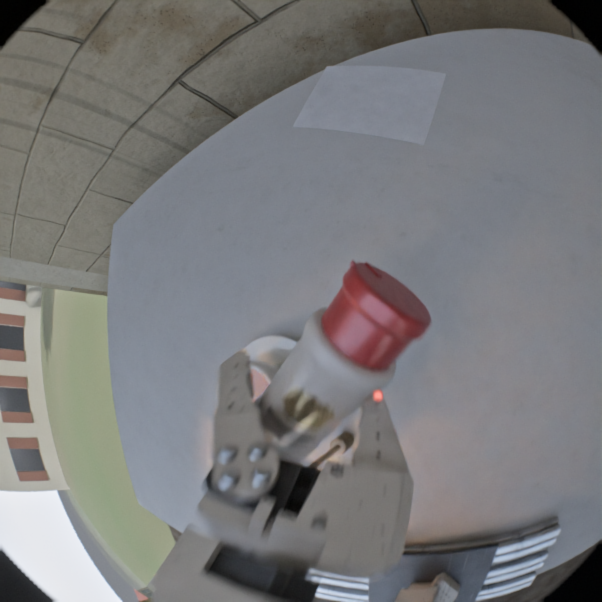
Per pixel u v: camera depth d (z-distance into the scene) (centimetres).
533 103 19.4
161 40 32.9
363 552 5.2
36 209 69.0
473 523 19.4
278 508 7.0
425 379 26.1
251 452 8.1
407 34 37.4
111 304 67.0
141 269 58.1
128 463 58.7
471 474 21.5
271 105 42.4
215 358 41.8
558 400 17.6
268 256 38.3
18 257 93.9
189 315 46.2
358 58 33.9
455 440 23.3
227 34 36.5
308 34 39.3
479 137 24.3
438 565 17.2
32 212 69.3
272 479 7.3
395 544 5.5
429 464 24.2
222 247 43.5
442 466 23.4
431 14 29.7
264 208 39.7
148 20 26.2
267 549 5.9
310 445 12.3
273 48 42.5
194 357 44.5
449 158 26.4
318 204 35.0
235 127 46.6
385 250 29.9
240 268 40.8
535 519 14.7
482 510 19.4
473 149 24.8
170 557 5.7
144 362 53.8
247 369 13.7
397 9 30.5
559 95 16.3
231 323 40.6
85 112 43.1
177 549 6.1
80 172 63.4
